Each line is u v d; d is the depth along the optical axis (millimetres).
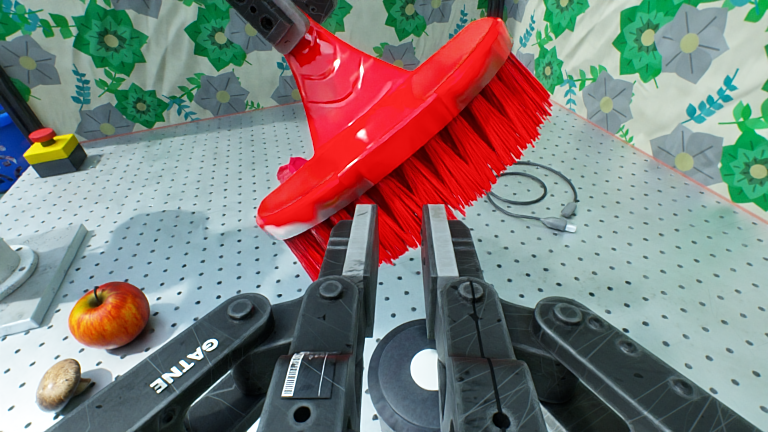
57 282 503
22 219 639
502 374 58
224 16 795
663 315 404
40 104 794
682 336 382
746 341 375
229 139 818
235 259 522
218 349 70
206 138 830
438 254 94
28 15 705
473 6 933
